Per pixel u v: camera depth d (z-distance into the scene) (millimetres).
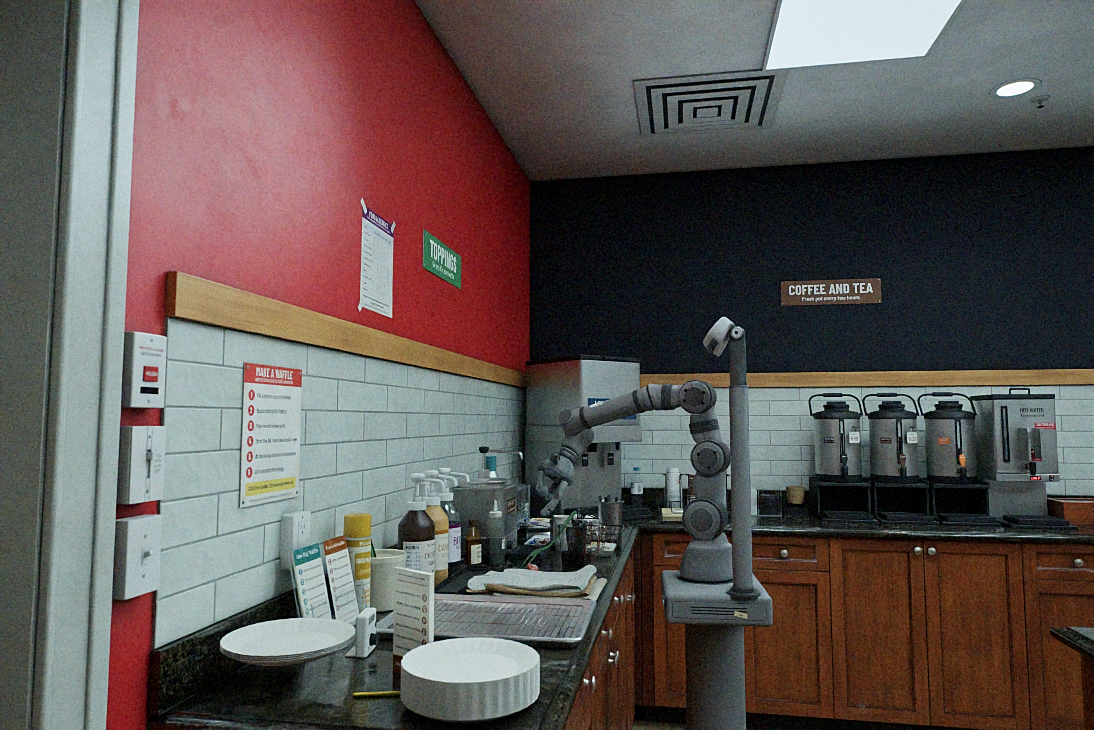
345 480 1830
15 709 949
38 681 953
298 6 1653
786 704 3145
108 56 1079
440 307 2597
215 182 1348
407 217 2295
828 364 3810
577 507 3535
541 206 4169
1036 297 3649
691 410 2177
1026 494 3378
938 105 3182
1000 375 3634
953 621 3055
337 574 1619
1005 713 2992
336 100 1830
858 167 3859
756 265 3918
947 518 3252
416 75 2394
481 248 3145
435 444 2499
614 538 2624
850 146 3659
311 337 1648
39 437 975
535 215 4172
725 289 3939
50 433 979
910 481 3411
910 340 3744
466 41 2643
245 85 1446
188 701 1212
